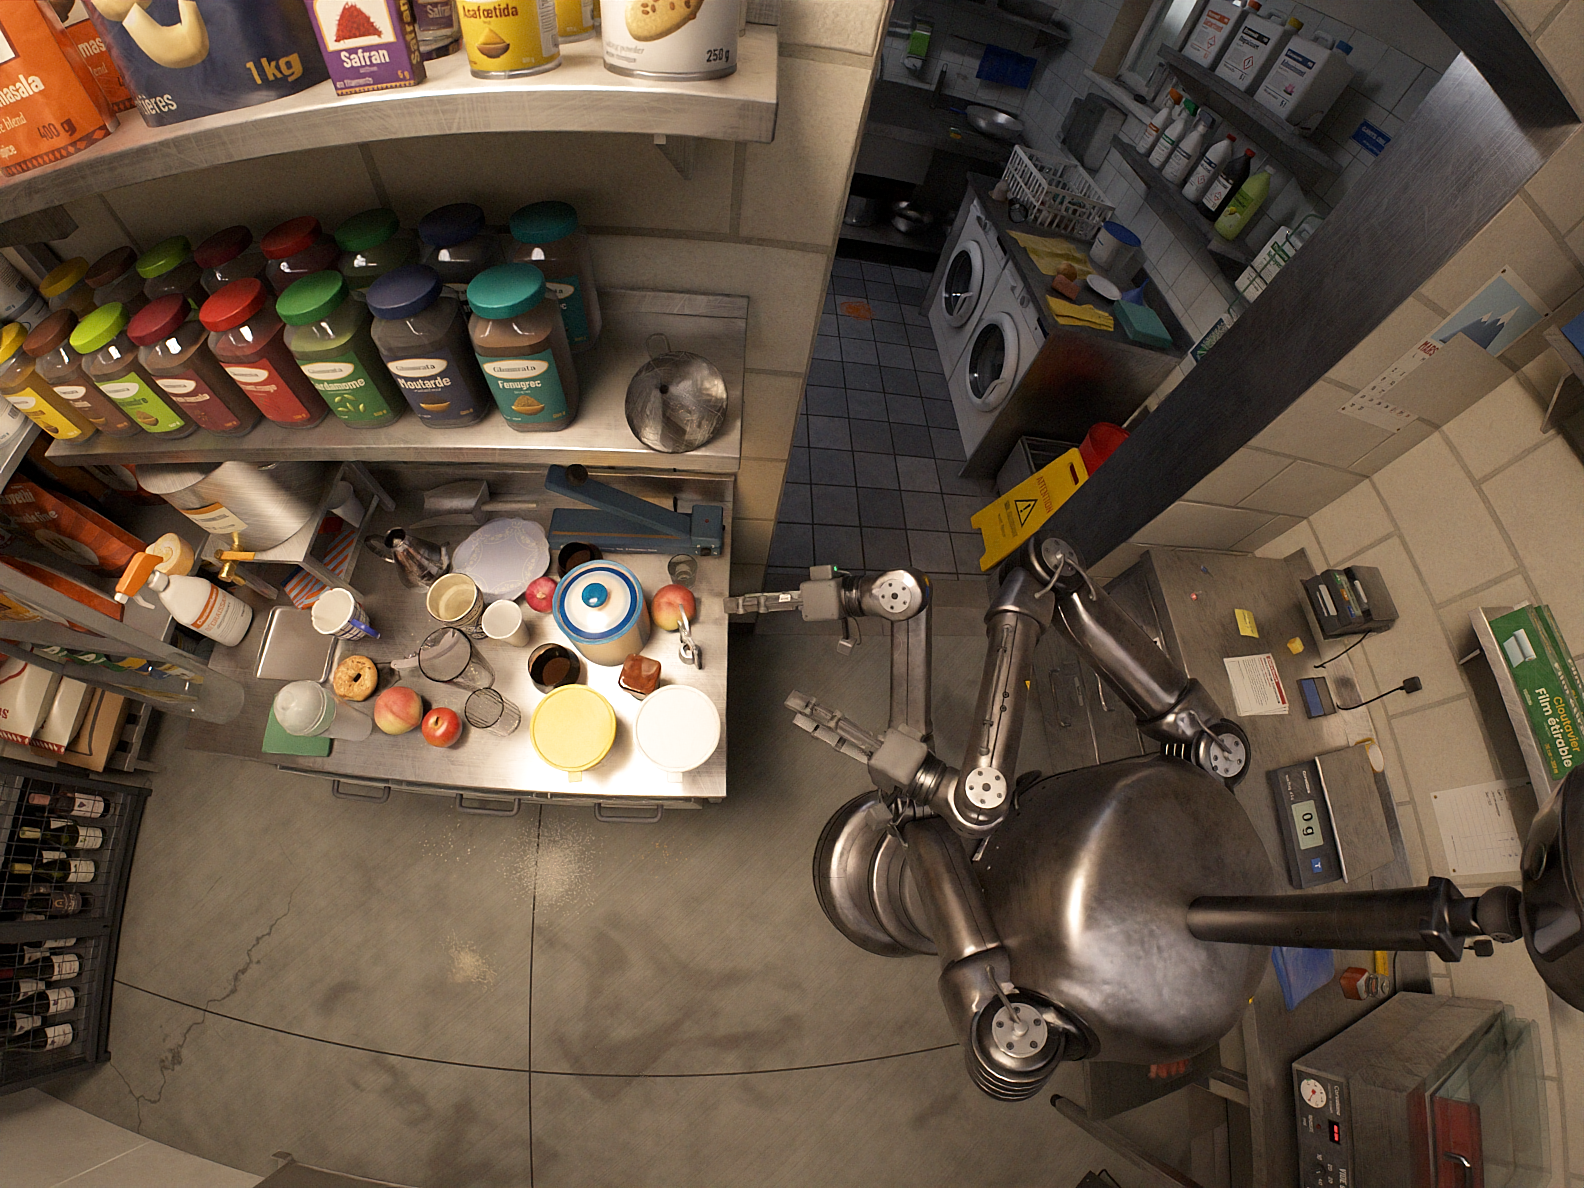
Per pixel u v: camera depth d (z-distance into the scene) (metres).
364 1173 0.878
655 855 1.517
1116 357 1.749
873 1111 1.240
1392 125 0.837
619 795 0.805
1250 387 0.944
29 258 0.340
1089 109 1.952
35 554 0.643
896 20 2.285
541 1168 1.014
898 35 2.361
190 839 1.176
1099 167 2.092
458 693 0.823
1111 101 1.935
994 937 0.561
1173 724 0.637
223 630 0.721
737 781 1.667
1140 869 0.502
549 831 1.489
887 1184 1.130
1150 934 0.465
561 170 0.497
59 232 0.334
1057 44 2.260
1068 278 1.778
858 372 2.649
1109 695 1.363
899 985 1.438
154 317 0.344
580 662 0.890
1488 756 0.735
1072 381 1.869
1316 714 1.085
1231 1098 1.146
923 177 2.666
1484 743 0.748
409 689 0.764
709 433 0.575
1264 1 1.079
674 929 1.424
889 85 2.614
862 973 1.442
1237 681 1.098
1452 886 0.240
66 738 0.892
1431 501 0.909
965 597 2.134
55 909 0.748
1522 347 0.625
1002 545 2.103
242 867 1.195
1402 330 0.654
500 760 0.789
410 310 0.400
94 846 0.960
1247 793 0.971
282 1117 0.885
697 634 0.951
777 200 0.556
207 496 0.540
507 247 0.572
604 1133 1.101
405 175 0.463
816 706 0.690
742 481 1.069
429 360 0.443
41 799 0.815
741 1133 1.164
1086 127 1.995
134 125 0.201
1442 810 0.815
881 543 2.185
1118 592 1.355
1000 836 0.681
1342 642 1.131
